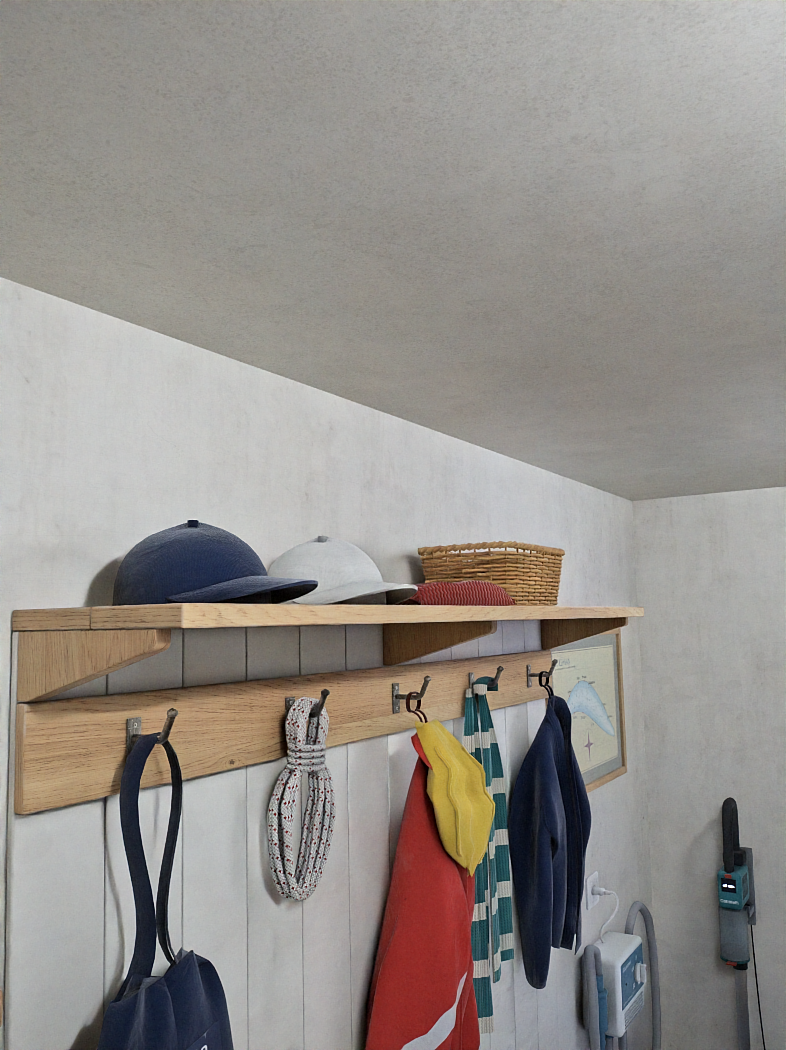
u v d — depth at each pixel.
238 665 1.227
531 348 1.272
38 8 0.545
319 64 0.610
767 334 1.227
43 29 0.565
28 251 0.903
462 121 0.686
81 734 0.973
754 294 1.071
